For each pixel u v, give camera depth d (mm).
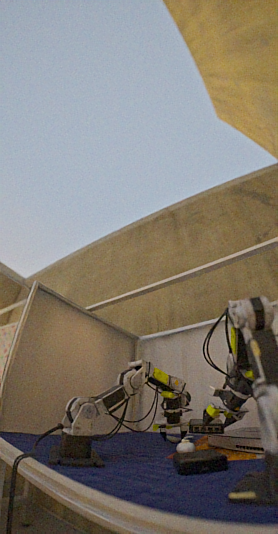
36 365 725
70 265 2739
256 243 1377
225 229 1617
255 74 1163
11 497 235
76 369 890
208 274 1470
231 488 208
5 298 3035
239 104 1880
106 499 202
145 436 807
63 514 858
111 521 182
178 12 1534
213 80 2189
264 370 293
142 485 249
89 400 471
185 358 1129
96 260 2428
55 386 749
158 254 1891
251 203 1611
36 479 289
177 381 706
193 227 1841
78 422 415
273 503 135
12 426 530
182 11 1429
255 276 1249
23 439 459
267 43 769
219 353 1026
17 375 634
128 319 1642
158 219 2216
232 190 1836
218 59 1597
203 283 1451
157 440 701
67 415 440
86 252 2688
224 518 132
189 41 1966
